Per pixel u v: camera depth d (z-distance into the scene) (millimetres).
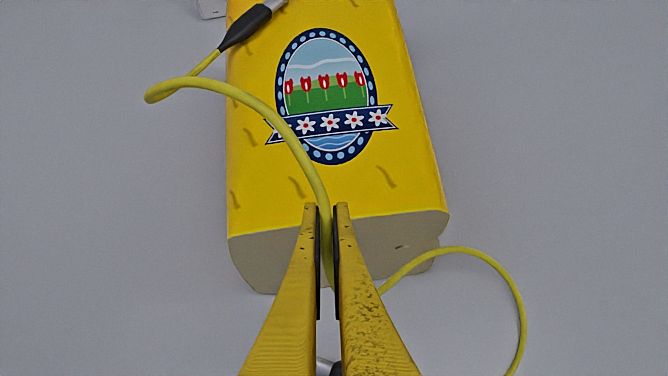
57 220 330
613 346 284
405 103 245
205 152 349
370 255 265
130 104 370
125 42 398
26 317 301
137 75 382
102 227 327
